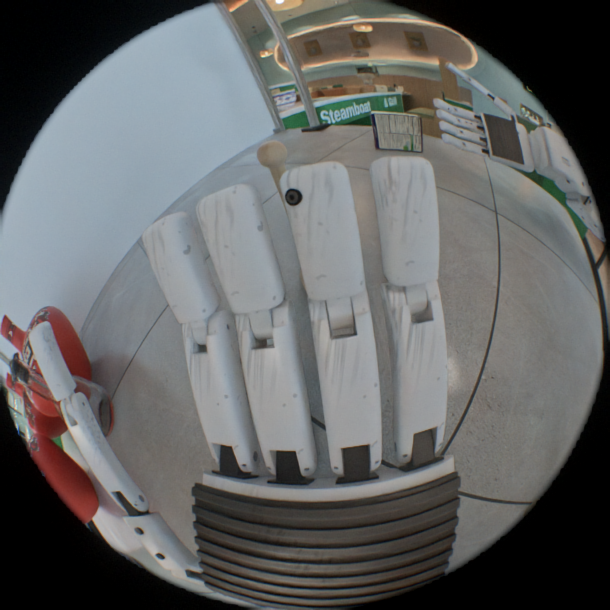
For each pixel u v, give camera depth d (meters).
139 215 0.352
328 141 0.340
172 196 0.401
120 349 0.195
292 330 0.053
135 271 0.284
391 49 1.083
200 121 0.333
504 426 0.062
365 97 0.791
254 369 0.050
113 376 0.175
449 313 0.117
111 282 0.318
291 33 1.309
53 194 0.118
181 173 0.386
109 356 0.197
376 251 0.160
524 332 0.084
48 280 0.179
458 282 0.125
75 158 0.127
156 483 0.095
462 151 0.234
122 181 0.272
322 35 1.262
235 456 0.051
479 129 0.120
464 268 0.129
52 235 0.160
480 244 0.133
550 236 0.098
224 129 0.398
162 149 0.308
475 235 0.139
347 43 1.338
